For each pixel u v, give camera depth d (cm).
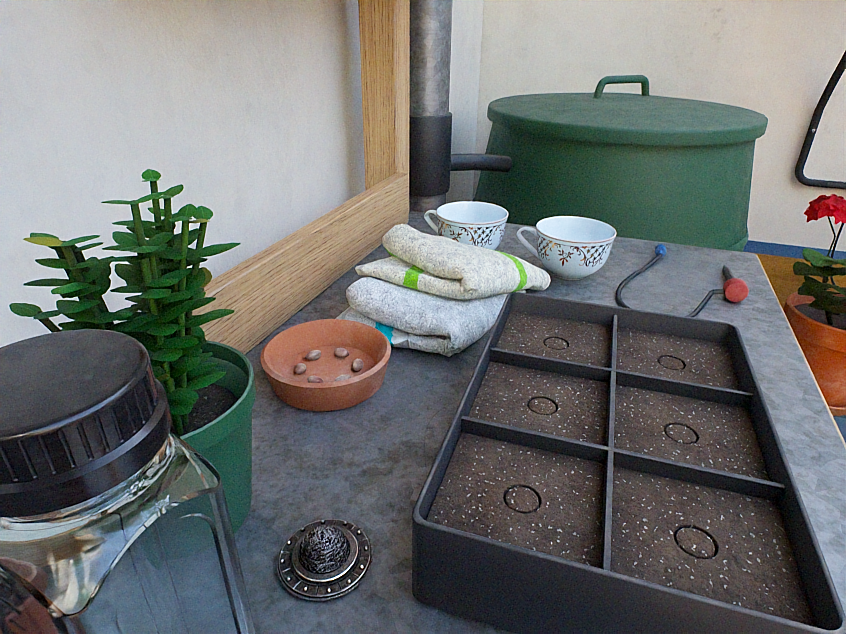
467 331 45.9
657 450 30.5
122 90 42.5
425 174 84.0
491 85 136.0
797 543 24.6
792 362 46.5
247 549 29.4
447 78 79.9
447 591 25.4
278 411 39.9
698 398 34.7
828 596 21.3
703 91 121.2
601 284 60.0
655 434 31.7
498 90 136.0
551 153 88.7
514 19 127.8
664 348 40.2
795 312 110.0
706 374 37.2
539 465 29.4
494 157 92.5
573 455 29.9
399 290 48.7
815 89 114.3
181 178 49.8
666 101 96.1
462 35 118.1
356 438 37.4
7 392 11.3
